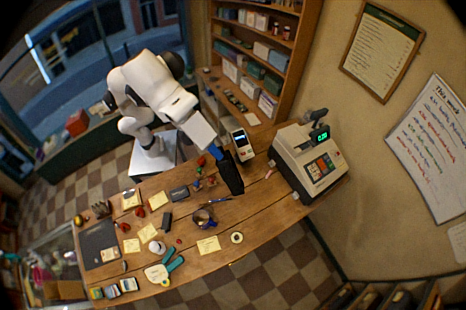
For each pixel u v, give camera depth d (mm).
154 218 793
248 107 1491
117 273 605
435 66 239
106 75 3537
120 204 809
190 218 812
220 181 930
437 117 324
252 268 1486
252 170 977
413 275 533
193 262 698
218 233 784
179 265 673
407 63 356
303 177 793
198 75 1948
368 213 912
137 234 737
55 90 3605
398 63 402
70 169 1781
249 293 1345
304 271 1465
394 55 398
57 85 3861
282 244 1625
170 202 848
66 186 1726
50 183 1695
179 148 1470
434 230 416
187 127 360
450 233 305
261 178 953
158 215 804
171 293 1280
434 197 415
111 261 631
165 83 300
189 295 1292
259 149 1058
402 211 639
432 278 356
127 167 1993
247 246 756
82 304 440
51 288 334
